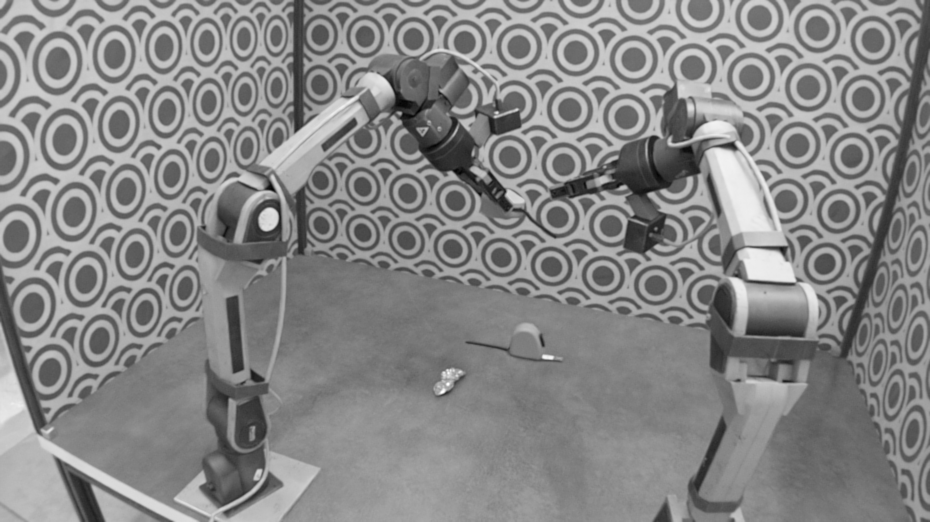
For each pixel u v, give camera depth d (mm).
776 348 482
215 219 697
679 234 1297
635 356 1232
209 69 1140
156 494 776
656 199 1287
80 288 919
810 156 1147
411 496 836
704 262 1300
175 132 1086
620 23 1180
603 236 1354
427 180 1442
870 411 1043
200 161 1174
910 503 785
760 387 481
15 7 686
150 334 1109
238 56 1218
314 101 1461
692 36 1143
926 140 965
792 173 1171
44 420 841
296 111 1468
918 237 963
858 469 892
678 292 1344
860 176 1123
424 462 906
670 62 1176
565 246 1392
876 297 1131
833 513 801
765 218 551
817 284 1231
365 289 1447
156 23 971
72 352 915
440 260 1507
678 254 1313
